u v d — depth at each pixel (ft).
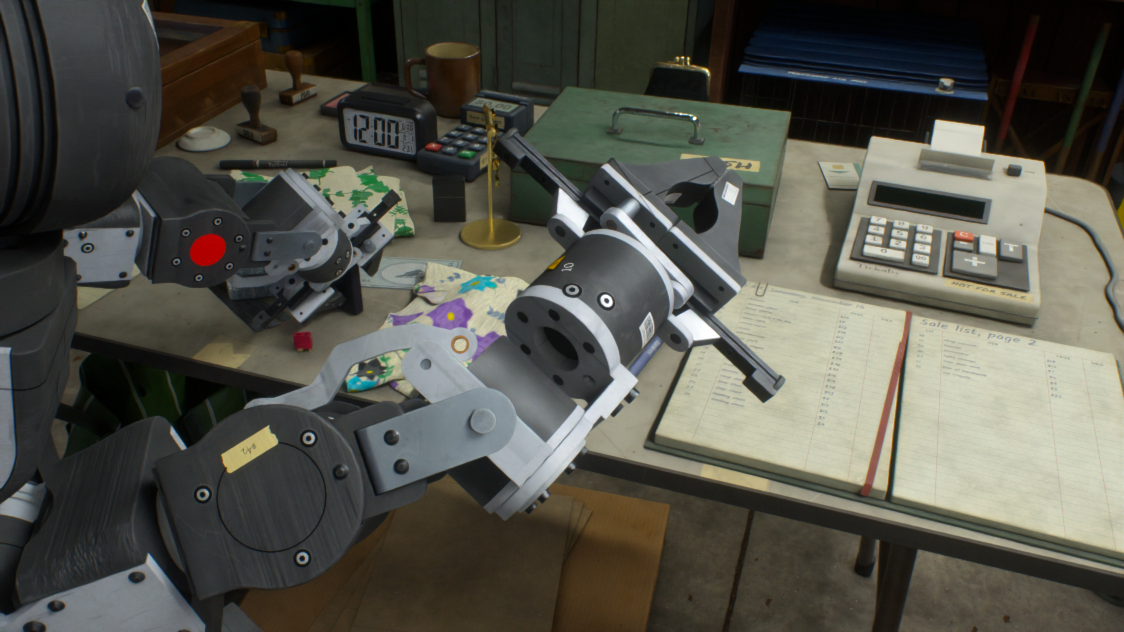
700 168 1.569
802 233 3.684
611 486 5.981
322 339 3.013
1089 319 3.186
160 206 2.170
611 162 1.443
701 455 2.554
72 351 7.134
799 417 2.637
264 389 2.858
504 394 1.176
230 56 4.660
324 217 2.436
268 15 10.039
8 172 0.835
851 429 2.596
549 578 4.968
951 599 5.255
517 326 1.367
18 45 0.797
